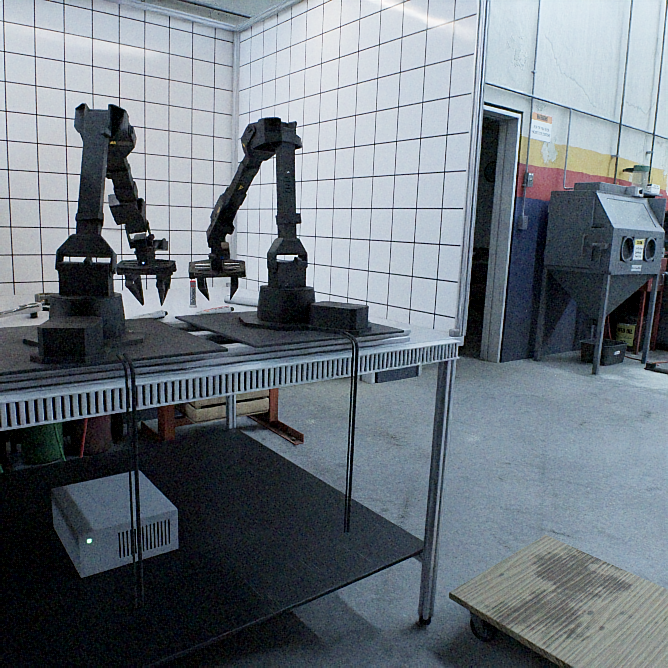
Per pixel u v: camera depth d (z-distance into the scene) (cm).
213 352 100.3
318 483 195.2
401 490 243.8
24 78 178.6
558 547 177.7
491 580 159.5
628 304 613.4
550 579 160.6
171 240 218.5
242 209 227.7
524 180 470.6
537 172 480.6
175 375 97.4
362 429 317.0
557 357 527.5
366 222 170.2
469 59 135.7
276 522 168.0
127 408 86.2
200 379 98.7
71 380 89.2
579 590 155.6
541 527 216.0
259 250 220.0
